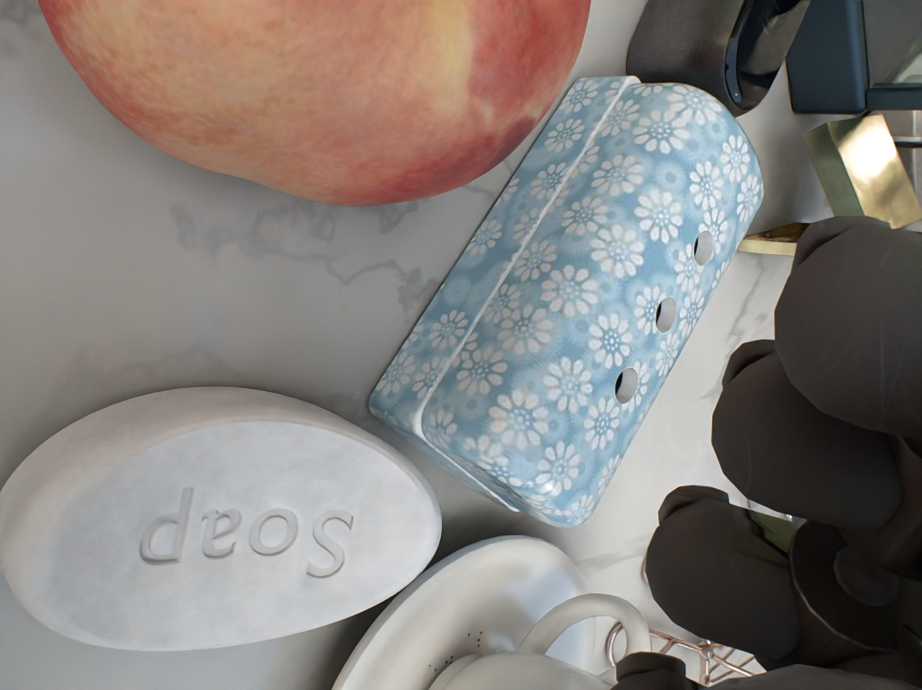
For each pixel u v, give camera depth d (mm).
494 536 267
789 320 60
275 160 132
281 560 180
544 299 204
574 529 295
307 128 123
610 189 213
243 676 212
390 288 219
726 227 227
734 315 340
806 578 81
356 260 210
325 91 118
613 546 314
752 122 320
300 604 185
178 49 109
